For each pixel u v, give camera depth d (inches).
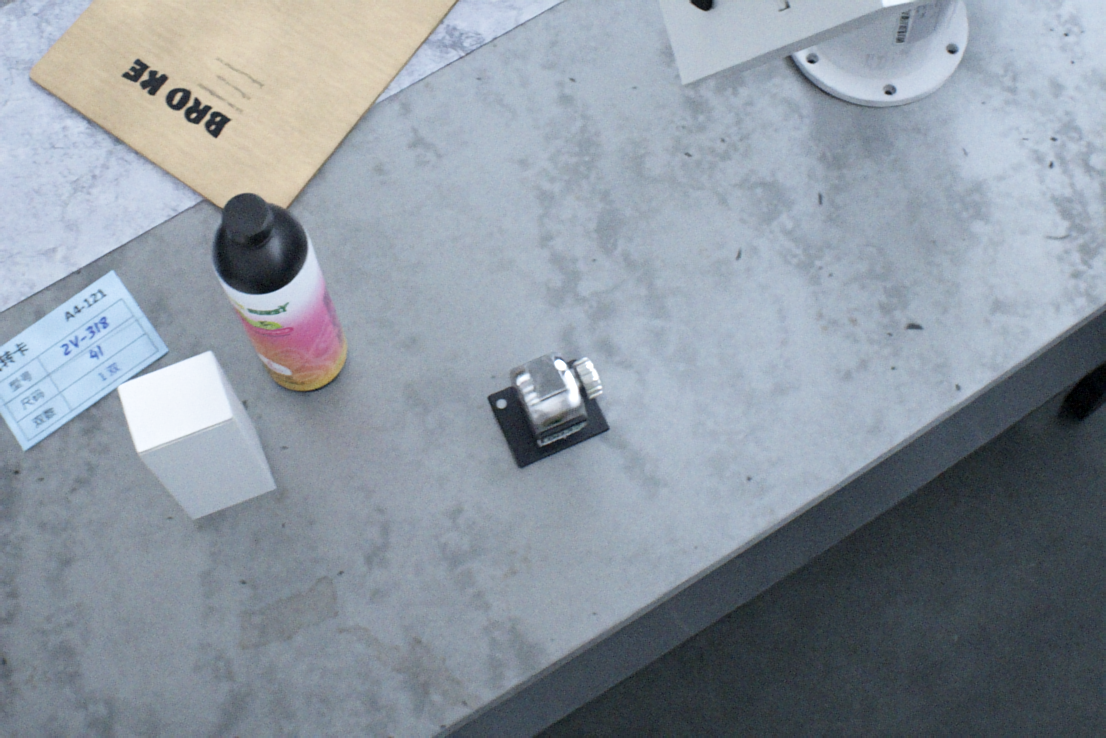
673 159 42.62
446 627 37.55
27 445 40.31
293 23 45.22
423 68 44.42
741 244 41.37
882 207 41.51
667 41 44.26
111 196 43.39
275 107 44.04
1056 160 41.70
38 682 37.63
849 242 41.15
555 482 38.94
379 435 39.83
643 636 58.28
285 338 36.96
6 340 41.76
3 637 38.18
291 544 38.74
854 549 66.46
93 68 45.08
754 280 40.89
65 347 41.46
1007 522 66.37
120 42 45.40
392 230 42.33
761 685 64.25
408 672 37.13
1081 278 40.16
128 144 43.90
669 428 39.32
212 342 41.30
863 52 41.81
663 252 41.45
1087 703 62.64
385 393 40.32
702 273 41.10
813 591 65.81
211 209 43.03
